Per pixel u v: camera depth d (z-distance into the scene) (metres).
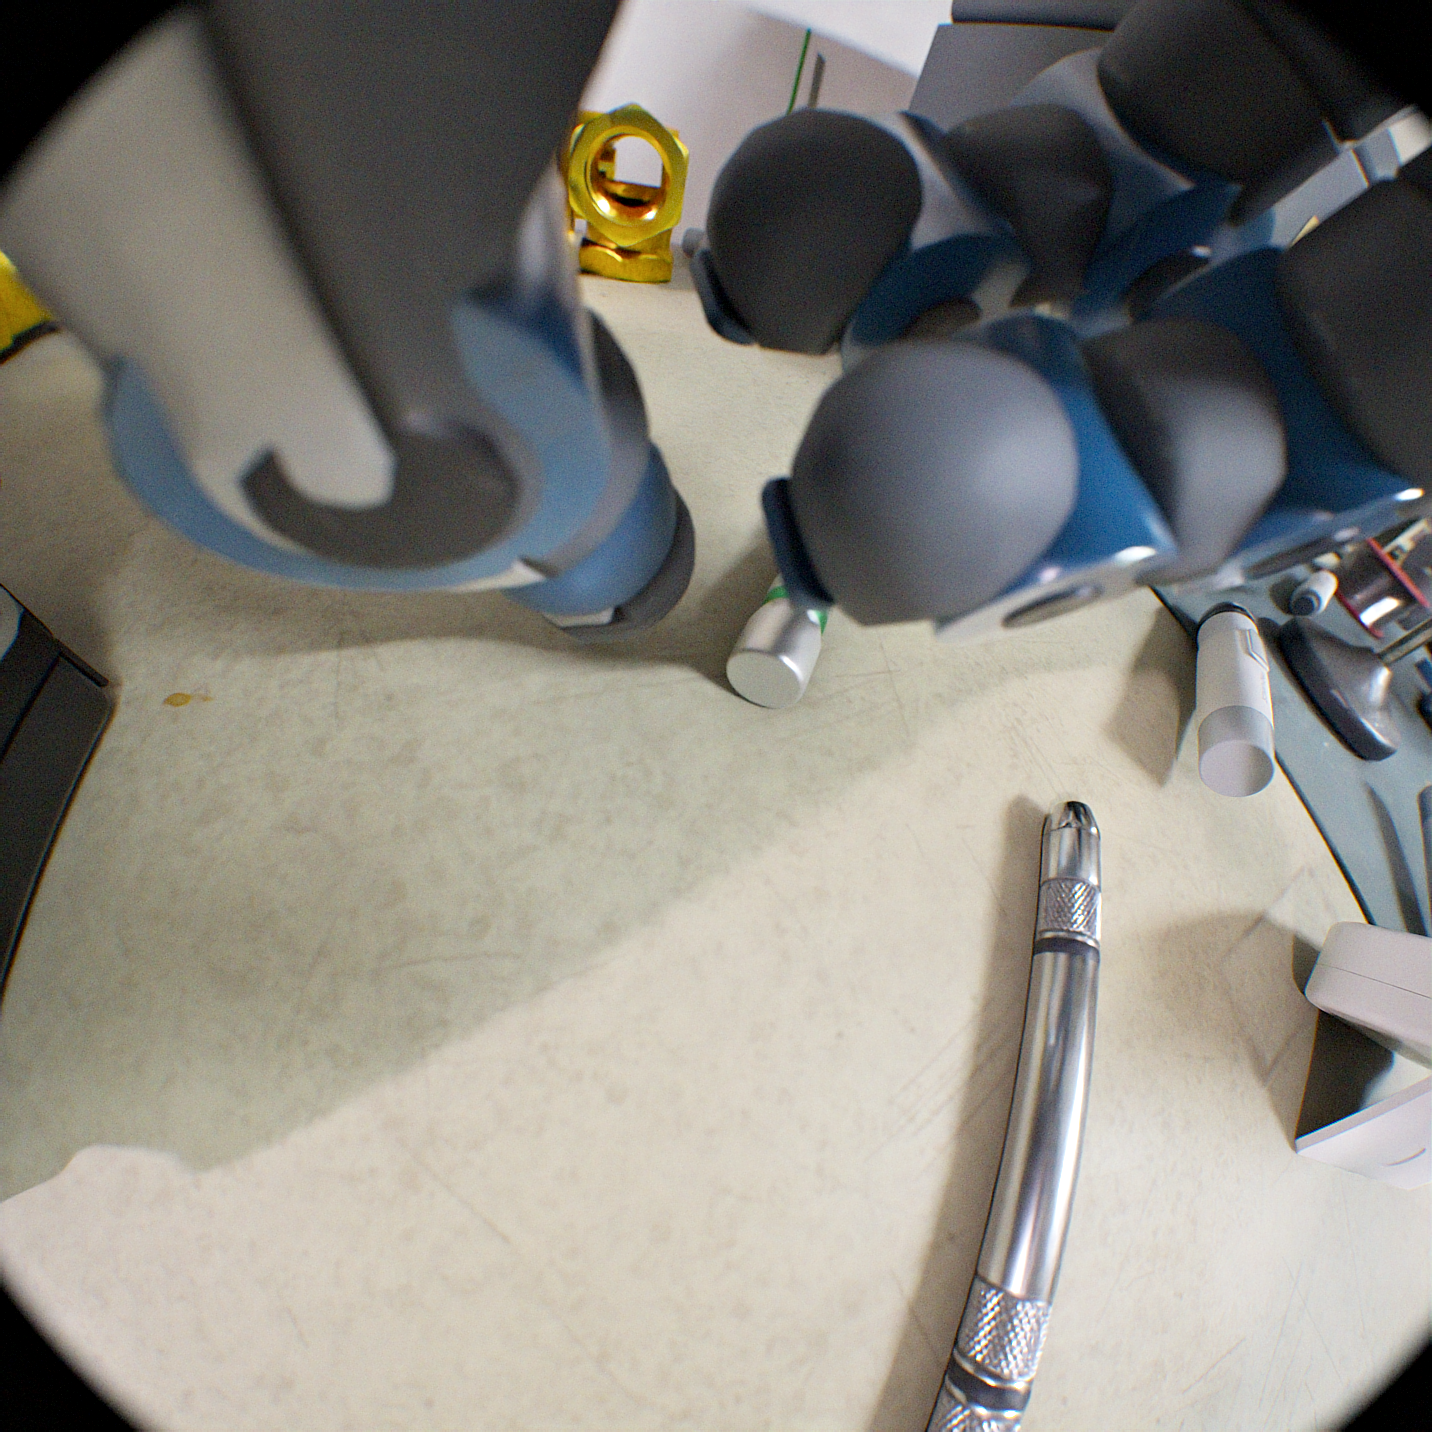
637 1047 0.051
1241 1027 0.069
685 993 0.055
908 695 0.089
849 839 0.071
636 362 0.138
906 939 0.065
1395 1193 0.054
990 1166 0.051
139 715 0.052
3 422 0.070
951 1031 0.059
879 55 0.179
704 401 0.132
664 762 0.070
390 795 0.058
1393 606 0.231
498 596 0.078
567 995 0.052
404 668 0.067
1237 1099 0.061
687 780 0.069
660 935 0.058
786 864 0.066
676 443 0.116
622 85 0.174
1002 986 0.064
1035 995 0.060
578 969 0.054
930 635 0.100
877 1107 0.053
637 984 0.054
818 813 0.072
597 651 0.077
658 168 0.215
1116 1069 0.061
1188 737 0.108
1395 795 0.134
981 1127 0.053
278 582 0.069
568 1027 0.050
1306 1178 0.055
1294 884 0.092
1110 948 0.071
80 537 0.062
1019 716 0.094
